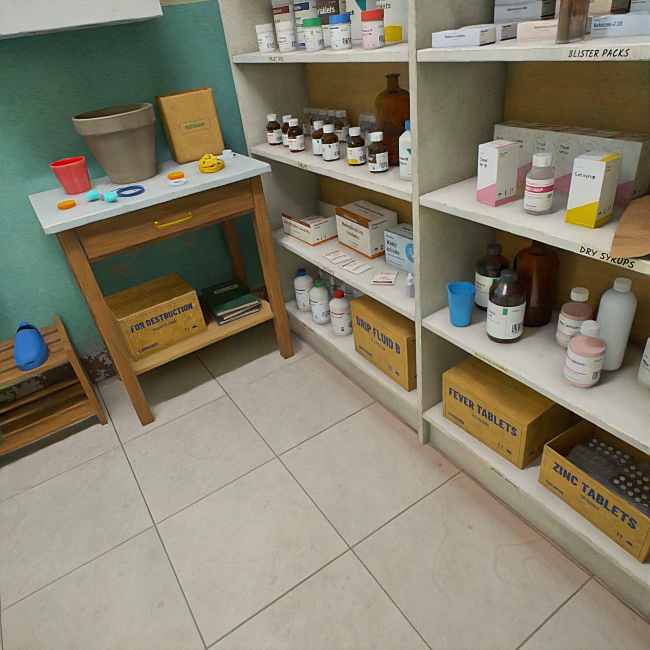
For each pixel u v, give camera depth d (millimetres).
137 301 1750
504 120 1163
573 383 1006
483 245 1309
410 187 1171
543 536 1242
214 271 2133
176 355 1752
